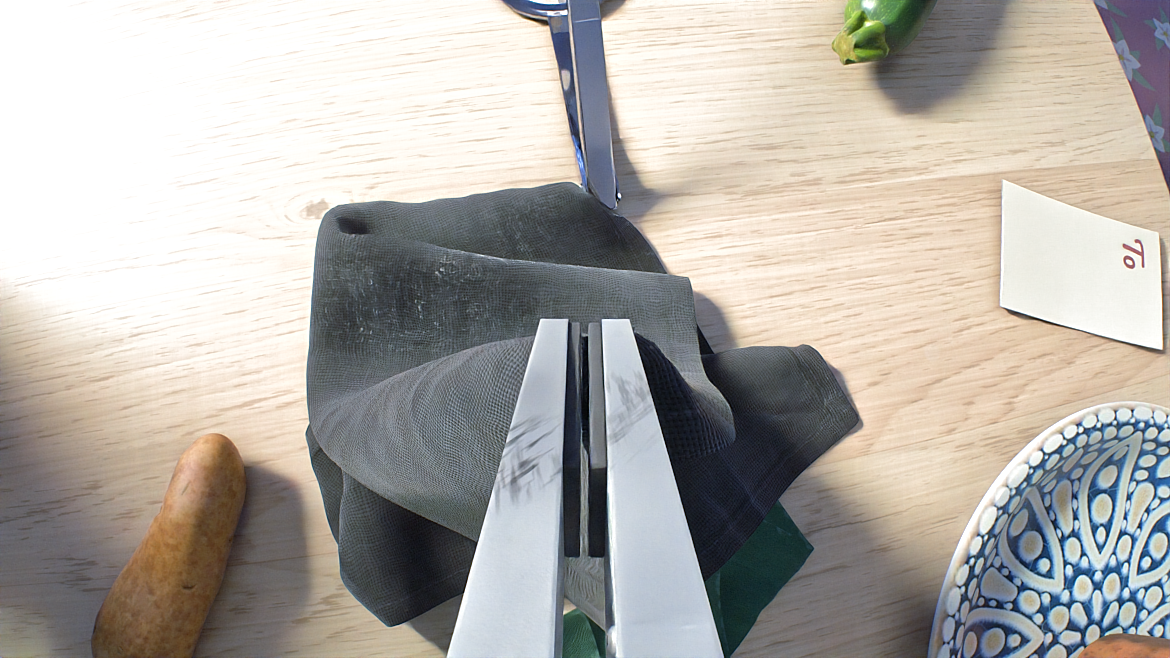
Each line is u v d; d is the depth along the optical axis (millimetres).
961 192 287
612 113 284
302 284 264
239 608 240
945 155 290
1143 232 287
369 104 279
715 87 289
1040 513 256
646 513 68
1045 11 312
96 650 206
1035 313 276
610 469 74
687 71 290
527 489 71
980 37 305
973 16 307
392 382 194
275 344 259
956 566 227
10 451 244
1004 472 236
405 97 281
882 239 281
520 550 64
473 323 250
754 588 245
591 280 256
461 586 244
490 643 54
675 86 288
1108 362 277
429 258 245
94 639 207
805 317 272
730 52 293
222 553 225
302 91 279
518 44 288
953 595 225
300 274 264
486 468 156
